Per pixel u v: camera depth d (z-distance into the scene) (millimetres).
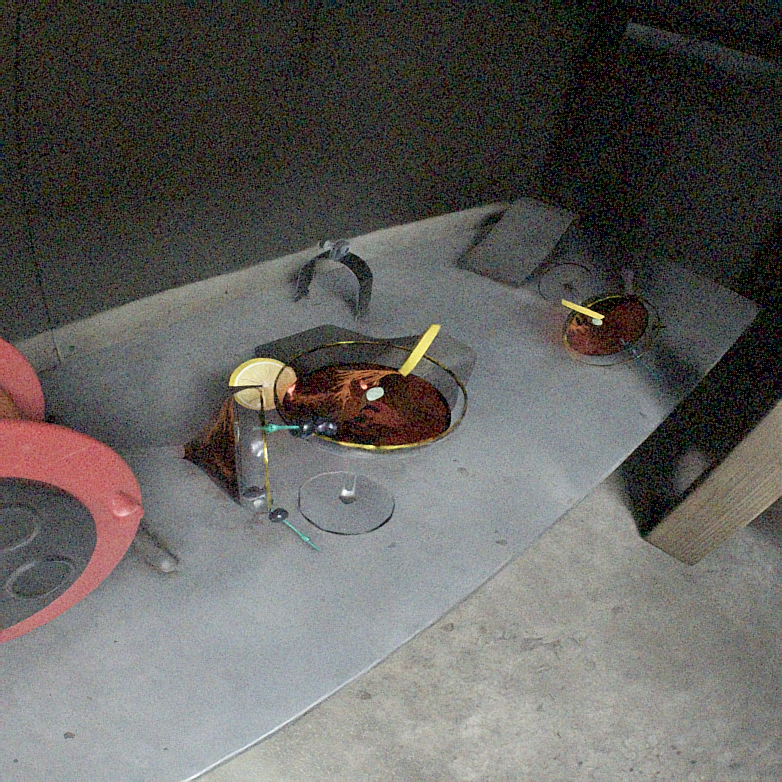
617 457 602
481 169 957
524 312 814
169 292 687
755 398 1012
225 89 527
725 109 846
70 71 395
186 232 641
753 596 656
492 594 639
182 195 598
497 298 835
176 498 491
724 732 487
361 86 646
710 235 1022
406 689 529
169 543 453
